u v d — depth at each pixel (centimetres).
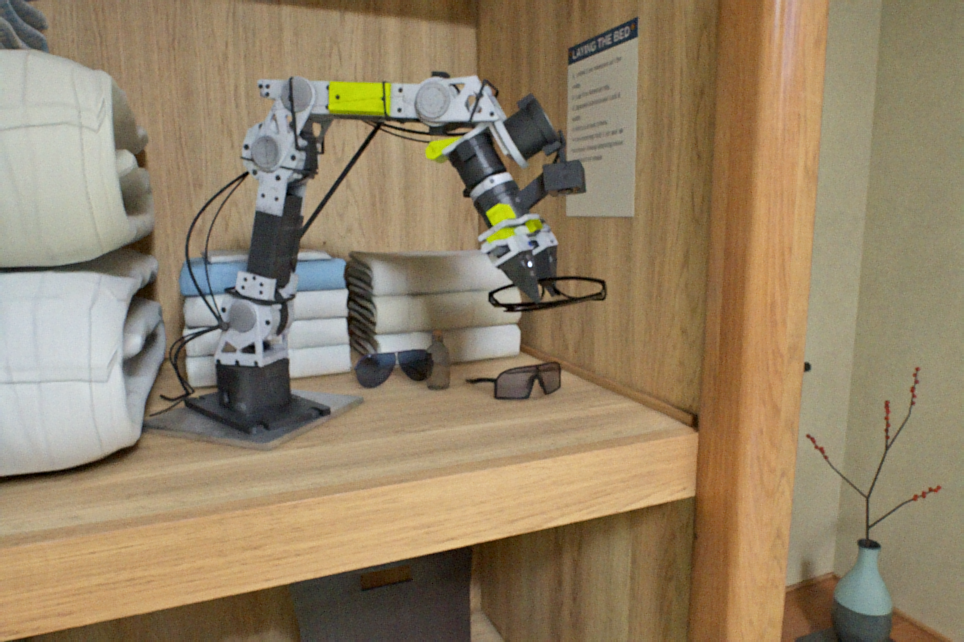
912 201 150.8
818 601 166.5
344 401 100.8
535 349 136.2
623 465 83.9
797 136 75.5
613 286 108.3
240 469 76.4
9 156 62.8
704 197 87.0
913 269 151.8
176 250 135.3
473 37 153.3
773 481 82.6
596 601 120.6
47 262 72.5
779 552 85.1
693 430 89.1
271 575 67.8
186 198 134.5
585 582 123.9
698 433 88.2
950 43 140.1
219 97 134.1
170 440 86.3
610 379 111.1
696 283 89.6
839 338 165.2
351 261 140.1
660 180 95.2
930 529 152.0
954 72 139.9
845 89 153.2
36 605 59.4
